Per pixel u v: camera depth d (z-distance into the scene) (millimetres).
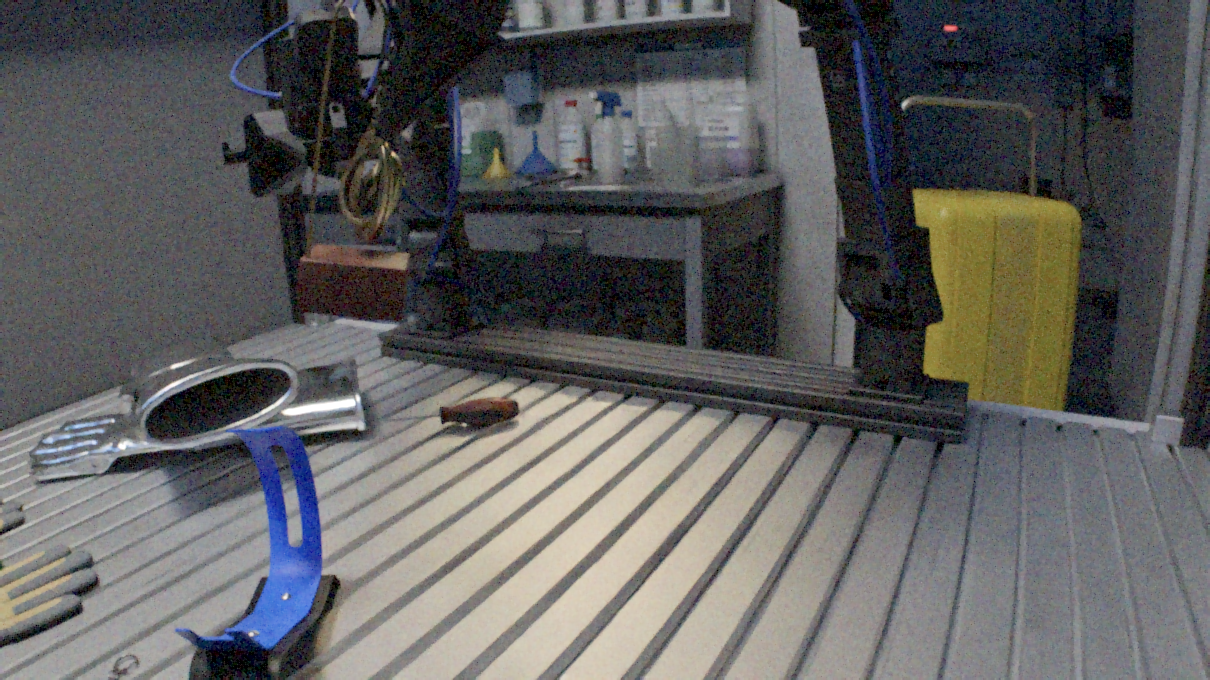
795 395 688
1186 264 1622
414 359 929
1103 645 347
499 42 370
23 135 729
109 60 810
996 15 3937
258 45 733
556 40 2376
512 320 2509
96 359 864
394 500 583
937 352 1758
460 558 507
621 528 539
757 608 448
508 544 516
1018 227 1661
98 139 821
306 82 569
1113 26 3564
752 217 1992
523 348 859
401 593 462
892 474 578
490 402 714
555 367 822
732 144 2016
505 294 2789
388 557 503
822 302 2190
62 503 575
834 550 482
